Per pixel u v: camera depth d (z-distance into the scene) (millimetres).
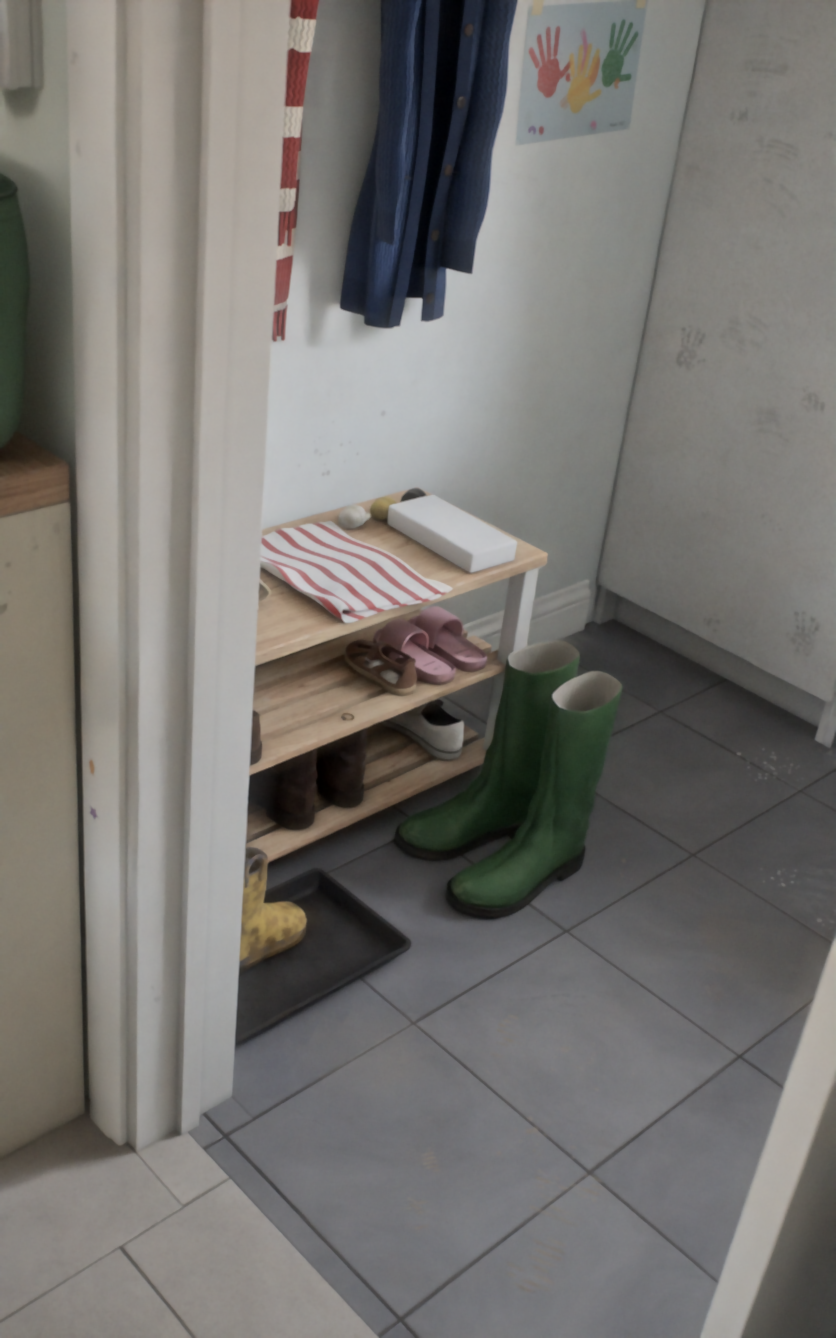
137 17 1097
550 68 2291
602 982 2115
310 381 2233
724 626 2842
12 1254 1618
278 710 2196
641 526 2927
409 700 2262
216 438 1319
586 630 3092
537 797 2228
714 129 2538
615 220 2575
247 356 1317
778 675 2779
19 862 1530
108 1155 1750
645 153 2550
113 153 1156
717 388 2692
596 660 2979
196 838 1553
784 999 2122
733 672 2947
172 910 1598
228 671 1487
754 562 2744
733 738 2760
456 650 2388
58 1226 1656
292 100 1896
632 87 2447
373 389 2338
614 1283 1664
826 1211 1170
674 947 2201
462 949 2148
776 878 2381
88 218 1202
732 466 2717
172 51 1126
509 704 2264
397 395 2384
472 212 2145
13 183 1226
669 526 2872
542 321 2559
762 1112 1921
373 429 2380
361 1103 1863
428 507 2323
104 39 1117
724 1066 1990
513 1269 1667
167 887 1574
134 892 1548
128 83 1130
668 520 2870
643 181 2581
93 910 1606
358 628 2052
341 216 2128
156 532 1335
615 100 2432
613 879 2334
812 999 2131
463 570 2214
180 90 1146
